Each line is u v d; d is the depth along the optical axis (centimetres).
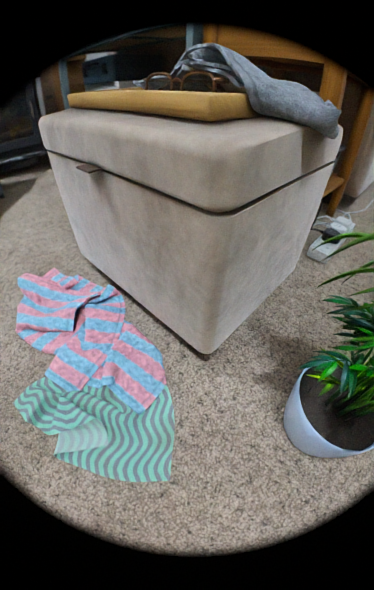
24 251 68.4
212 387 40.6
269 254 36.1
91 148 29.3
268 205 26.8
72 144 32.4
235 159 18.2
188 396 39.4
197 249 25.8
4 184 113.1
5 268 62.4
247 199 22.1
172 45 98.3
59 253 67.7
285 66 67.8
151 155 22.5
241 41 44.9
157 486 29.7
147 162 23.4
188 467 31.7
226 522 26.6
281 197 28.5
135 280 43.0
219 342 39.8
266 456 32.8
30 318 45.6
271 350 46.1
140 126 22.8
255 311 53.4
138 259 37.5
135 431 34.2
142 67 99.6
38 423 34.3
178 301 35.5
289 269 52.5
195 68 25.1
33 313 47.9
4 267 62.7
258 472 31.2
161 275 34.9
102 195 34.8
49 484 28.5
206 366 43.4
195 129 20.6
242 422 36.4
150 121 24.1
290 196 30.6
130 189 28.8
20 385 39.0
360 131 66.2
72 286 57.2
